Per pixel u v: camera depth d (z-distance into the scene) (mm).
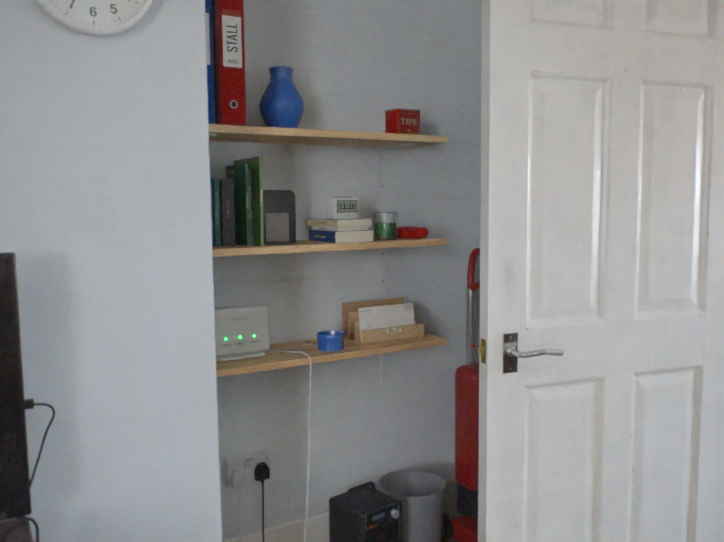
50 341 1447
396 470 2558
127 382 1536
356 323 2237
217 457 1661
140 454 1564
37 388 1441
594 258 1726
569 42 1636
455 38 2538
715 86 1799
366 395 2463
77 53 1429
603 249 1731
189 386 1611
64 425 1475
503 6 1568
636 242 1757
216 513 1671
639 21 1699
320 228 2202
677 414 1863
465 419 2476
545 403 1712
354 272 2396
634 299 1771
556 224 1675
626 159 1723
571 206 1685
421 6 2450
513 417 1678
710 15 1783
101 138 1467
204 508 1654
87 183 1460
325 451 2394
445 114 2542
